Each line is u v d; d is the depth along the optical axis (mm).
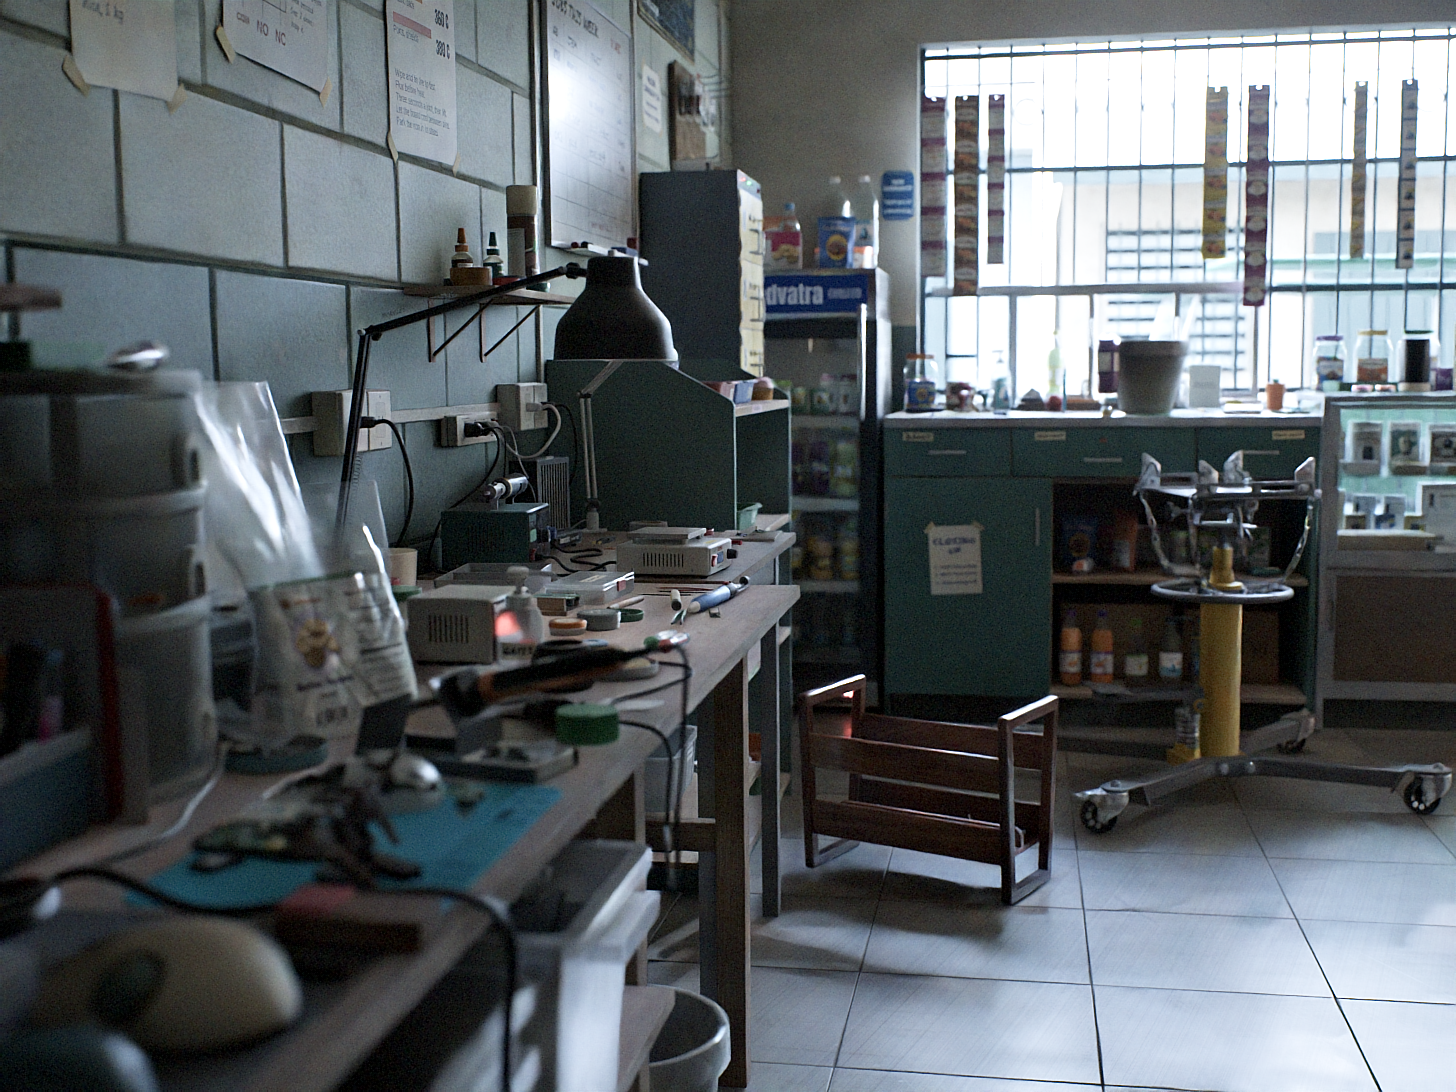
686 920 3188
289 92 2150
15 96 1563
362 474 2400
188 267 1894
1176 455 4672
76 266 1669
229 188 1988
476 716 1318
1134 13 5141
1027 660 4808
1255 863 3511
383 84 2464
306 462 2211
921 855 3595
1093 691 4091
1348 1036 2605
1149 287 5249
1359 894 3300
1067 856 3576
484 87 2925
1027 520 4765
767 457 4022
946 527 4809
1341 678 4756
